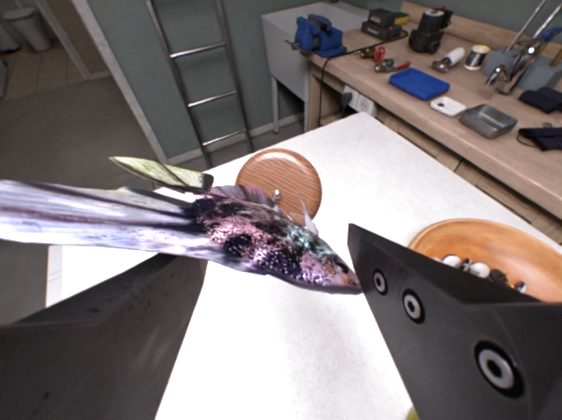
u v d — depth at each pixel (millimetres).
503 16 1021
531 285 455
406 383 70
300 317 477
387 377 413
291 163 195
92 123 2483
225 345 454
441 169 703
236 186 156
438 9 1015
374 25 1202
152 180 102
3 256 1575
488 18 1064
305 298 499
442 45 1123
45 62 3517
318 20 1040
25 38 3663
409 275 64
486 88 880
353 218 613
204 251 72
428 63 1020
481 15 1081
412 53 1086
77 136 2355
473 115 777
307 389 408
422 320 60
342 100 1063
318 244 97
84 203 66
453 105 818
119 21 1317
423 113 804
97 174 2011
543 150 663
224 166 752
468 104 824
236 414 393
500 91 850
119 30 1341
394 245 79
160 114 1729
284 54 1520
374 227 595
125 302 55
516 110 790
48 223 54
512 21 1003
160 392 69
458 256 476
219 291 516
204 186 126
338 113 1576
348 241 104
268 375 423
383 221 604
